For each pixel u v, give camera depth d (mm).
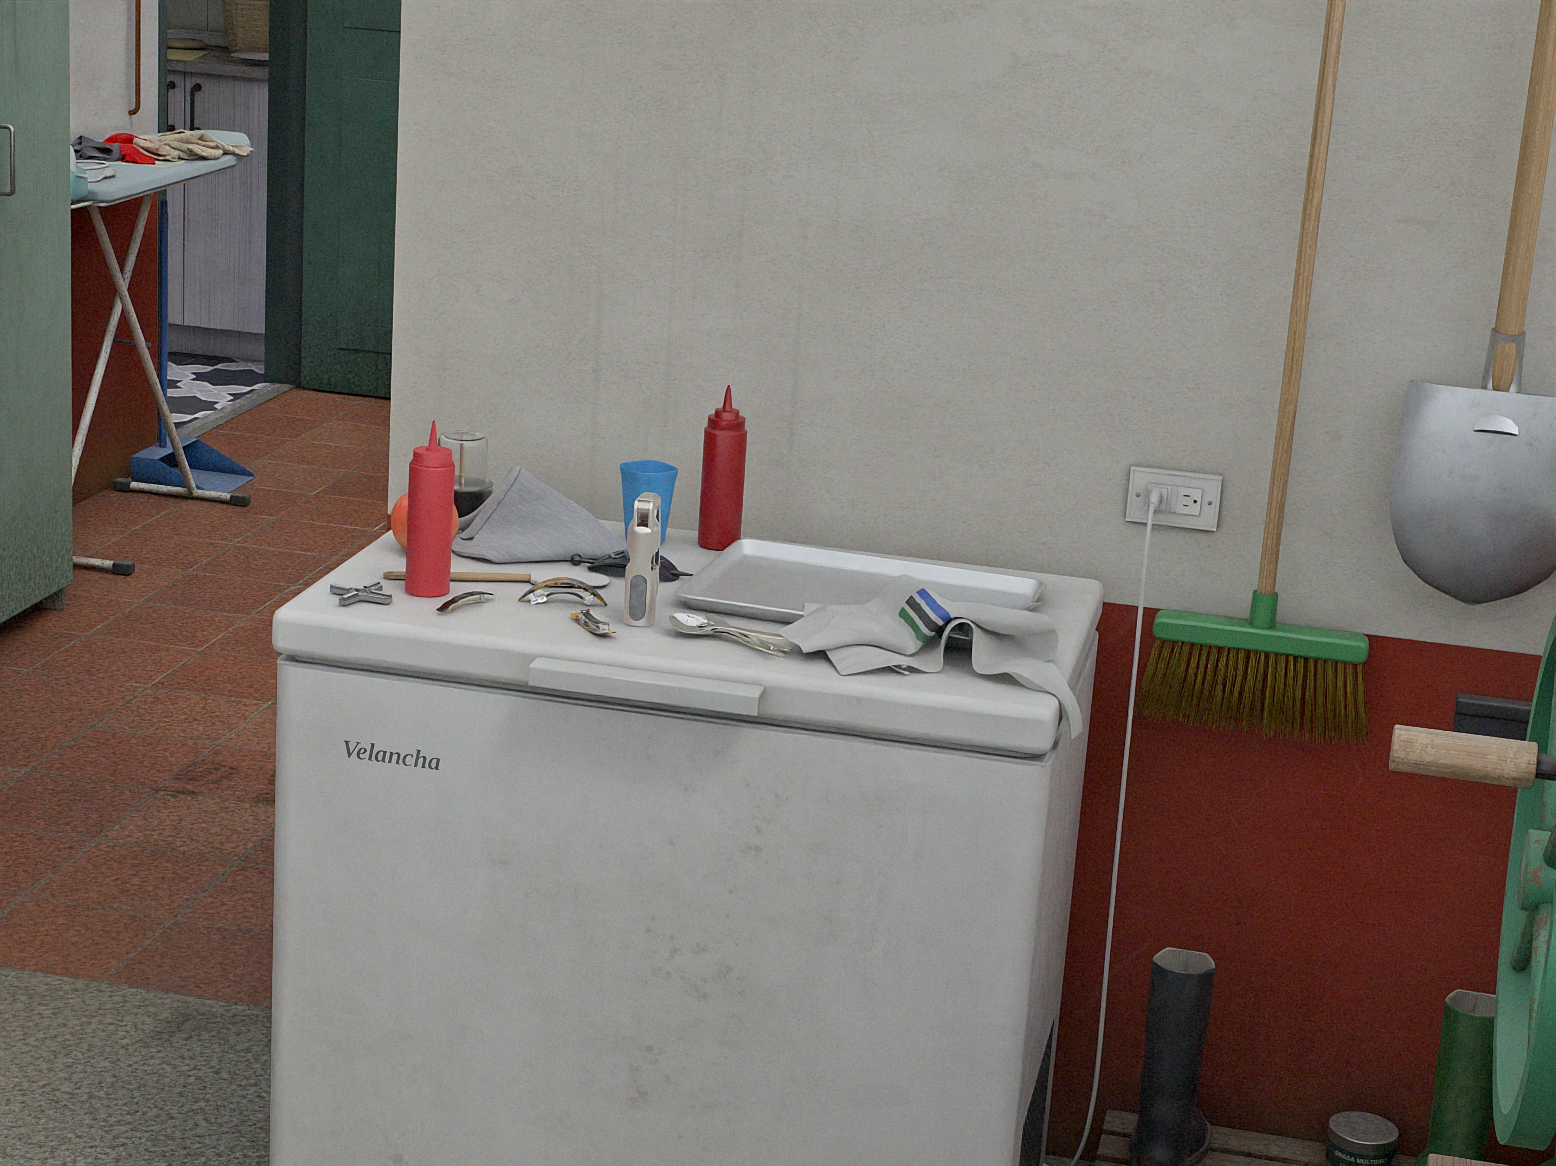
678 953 3123
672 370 3614
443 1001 3203
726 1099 3158
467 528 3426
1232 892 3636
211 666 5570
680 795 3071
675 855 3092
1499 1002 2145
